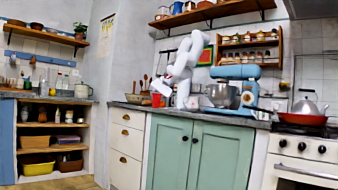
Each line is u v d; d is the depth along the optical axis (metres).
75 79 2.289
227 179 0.989
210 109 1.240
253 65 1.120
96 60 2.080
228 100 1.213
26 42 1.814
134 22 2.013
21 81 1.552
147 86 2.214
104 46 1.972
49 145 1.743
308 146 0.696
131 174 1.535
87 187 1.792
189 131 1.178
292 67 1.215
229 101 1.220
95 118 1.952
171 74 1.556
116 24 1.857
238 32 1.557
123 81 1.969
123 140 1.635
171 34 2.098
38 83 1.956
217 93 1.218
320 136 0.722
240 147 0.951
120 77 1.938
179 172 1.205
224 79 1.250
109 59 1.881
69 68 2.220
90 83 2.138
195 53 1.373
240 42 1.490
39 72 1.955
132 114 1.571
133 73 2.056
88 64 2.222
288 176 0.735
